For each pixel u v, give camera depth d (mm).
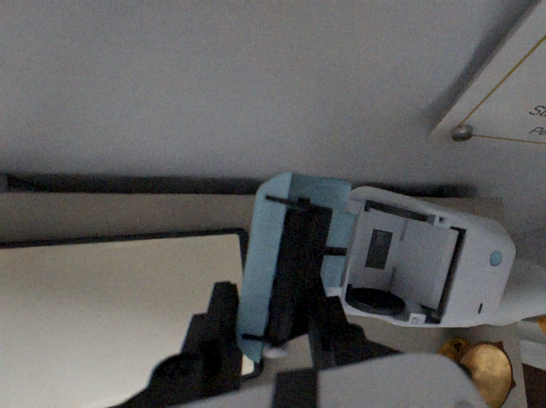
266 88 167
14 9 110
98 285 228
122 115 177
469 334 366
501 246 199
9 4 108
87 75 144
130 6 113
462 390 76
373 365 78
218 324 99
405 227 217
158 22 121
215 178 287
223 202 272
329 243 168
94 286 227
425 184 378
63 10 112
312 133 222
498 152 298
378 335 320
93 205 236
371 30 136
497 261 201
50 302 217
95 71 142
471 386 79
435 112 211
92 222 234
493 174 367
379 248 213
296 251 108
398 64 159
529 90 169
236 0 115
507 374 317
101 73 144
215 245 261
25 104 159
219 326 98
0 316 206
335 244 171
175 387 79
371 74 165
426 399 71
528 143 244
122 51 133
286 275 109
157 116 182
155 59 139
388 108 200
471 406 74
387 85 176
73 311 221
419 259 208
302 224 107
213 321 100
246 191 333
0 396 203
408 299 212
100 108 169
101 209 237
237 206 276
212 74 152
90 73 143
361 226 200
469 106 179
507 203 549
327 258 170
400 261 215
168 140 210
